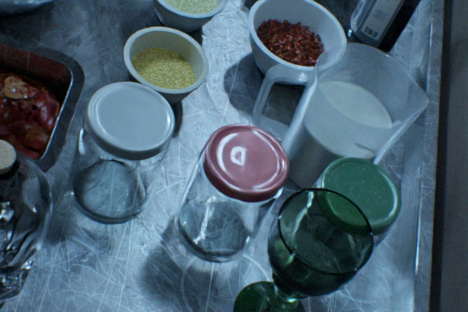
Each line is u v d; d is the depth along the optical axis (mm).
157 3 1122
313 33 1179
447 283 982
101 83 1079
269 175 904
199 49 1081
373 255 1044
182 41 1090
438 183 1106
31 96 979
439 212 1072
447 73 1202
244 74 1148
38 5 1064
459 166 1055
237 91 1129
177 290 953
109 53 1108
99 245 958
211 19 1186
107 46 1114
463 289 935
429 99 1123
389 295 1019
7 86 968
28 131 996
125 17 1148
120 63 1104
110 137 879
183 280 961
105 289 931
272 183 900
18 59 1020
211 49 1157
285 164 916
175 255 975
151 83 1065
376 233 909
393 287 1023
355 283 1016
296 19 1183
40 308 901
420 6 1277
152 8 1169
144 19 1155
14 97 961
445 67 1217
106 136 877
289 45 1158
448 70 1201
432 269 1037
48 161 938
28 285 911
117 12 1149
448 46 1233
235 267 987
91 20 1130
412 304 949
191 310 944
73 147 1018
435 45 1181
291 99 1145
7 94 960
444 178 1091
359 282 1019
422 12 1258
